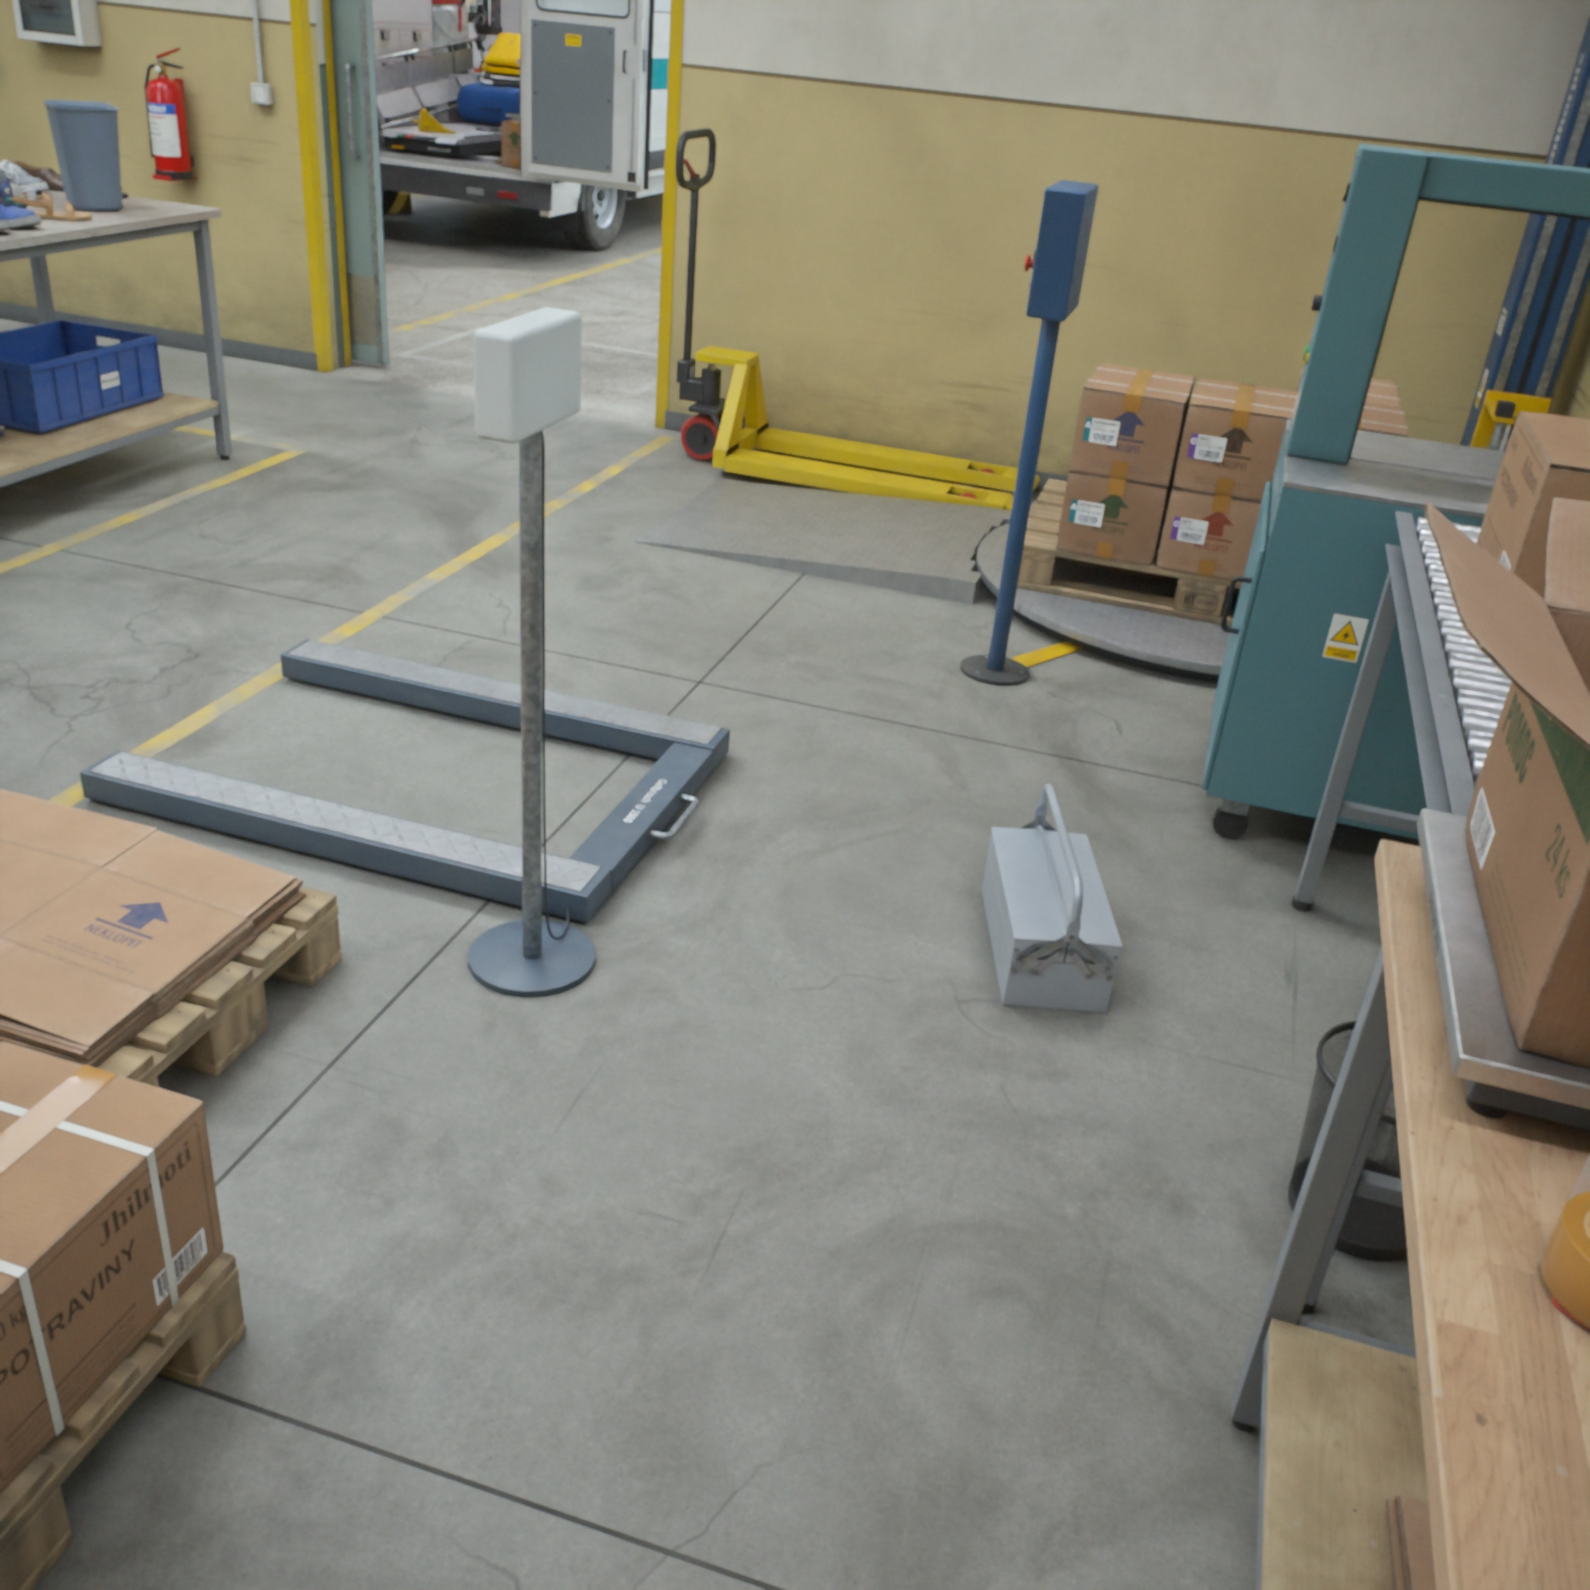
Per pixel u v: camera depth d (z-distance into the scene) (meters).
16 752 3.332
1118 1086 2.607
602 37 8.762
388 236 10.090
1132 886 3.223
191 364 6.552
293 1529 1.743
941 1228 2.265
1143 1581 1.775
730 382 6.084
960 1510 1.839
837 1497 1.841
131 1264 1.731
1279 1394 1.767
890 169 5.534
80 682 3.671
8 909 2.434
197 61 6.158
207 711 3.588
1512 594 1.296
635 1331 2.042
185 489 5.040
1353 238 2.990
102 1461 1.800
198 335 6.728
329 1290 2.060
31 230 4.333
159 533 4.644
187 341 6.759
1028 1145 2.449
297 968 2.650
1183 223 5.318
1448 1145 1.172
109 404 4.980
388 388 6.471
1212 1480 1.908
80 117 4.557
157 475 5.147
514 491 5.328
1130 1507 1.863
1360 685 2.941
